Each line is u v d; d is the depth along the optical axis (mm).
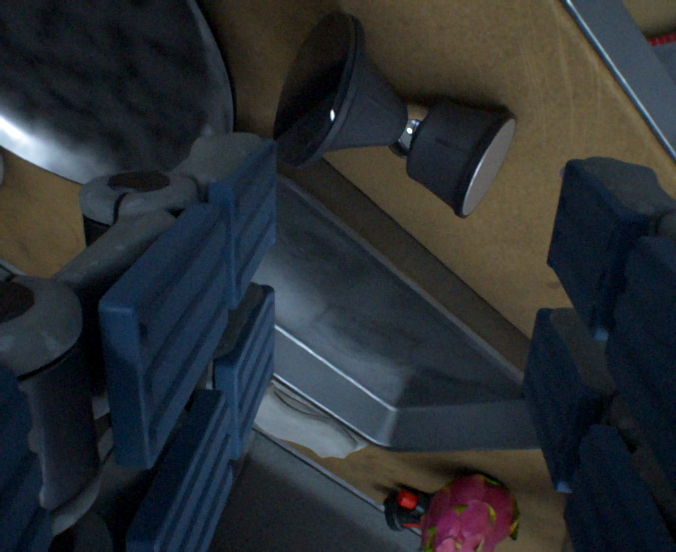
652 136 281
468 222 366
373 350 526
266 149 109
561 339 112
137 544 71
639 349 76
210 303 81
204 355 80
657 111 280
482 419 522
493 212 352
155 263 67
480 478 656
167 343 68
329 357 567
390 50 290
